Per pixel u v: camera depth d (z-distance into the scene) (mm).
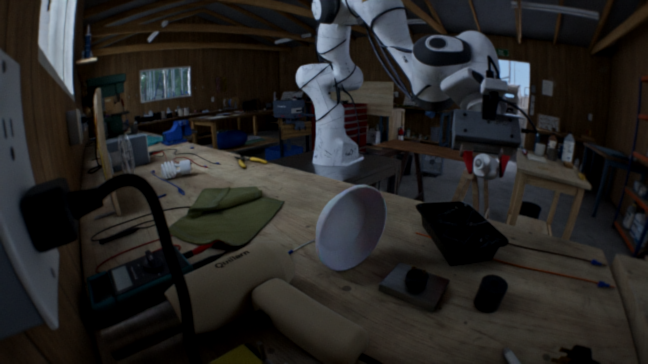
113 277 259
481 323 241
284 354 227
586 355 126
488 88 304
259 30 4787
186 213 533
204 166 882
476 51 386
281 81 8040
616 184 2283
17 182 62
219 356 215
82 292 250
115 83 1647
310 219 518
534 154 1590
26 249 57
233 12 5351
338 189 671
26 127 163
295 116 2955
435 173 3749
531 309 239
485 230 394
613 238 1570
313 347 198
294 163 1058
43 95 251
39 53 231
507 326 226
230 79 6794
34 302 51
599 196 1976
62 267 200
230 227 474
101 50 3566
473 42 396
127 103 4781
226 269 257
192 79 5935
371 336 249
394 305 292
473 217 438
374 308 290
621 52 1917
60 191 75
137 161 917
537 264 321
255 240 442
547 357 166
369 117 6387
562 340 177
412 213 533
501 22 3434
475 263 354
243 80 7123
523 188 1241
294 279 346
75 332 149
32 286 52
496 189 3100
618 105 2268
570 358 136
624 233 1448
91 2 1783
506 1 2821
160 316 200
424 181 3447
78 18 1067
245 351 207
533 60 3535
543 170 1183
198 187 690
